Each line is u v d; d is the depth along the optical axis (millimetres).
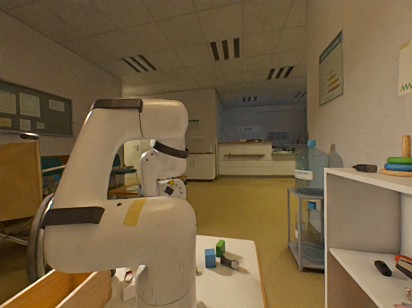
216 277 435
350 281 720
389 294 497
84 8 1941
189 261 188
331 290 738
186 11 2016
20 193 974
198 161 4252
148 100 285
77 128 2820
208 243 593
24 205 985
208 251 485
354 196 709
